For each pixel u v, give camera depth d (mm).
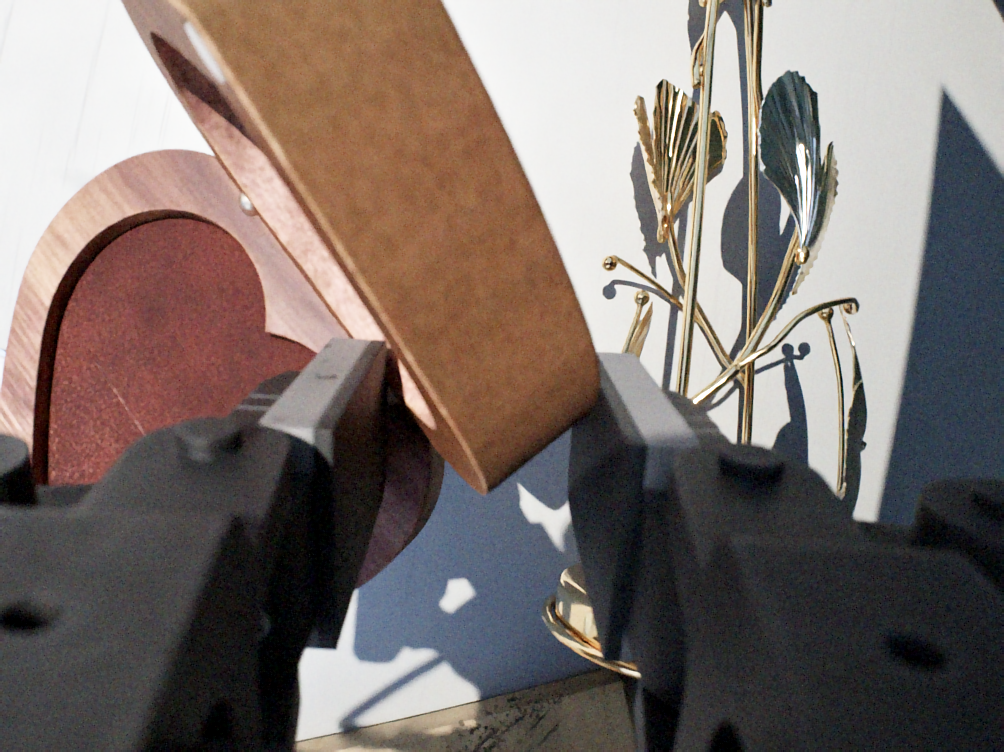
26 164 186
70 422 109
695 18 200
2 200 186
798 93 156
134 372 110
